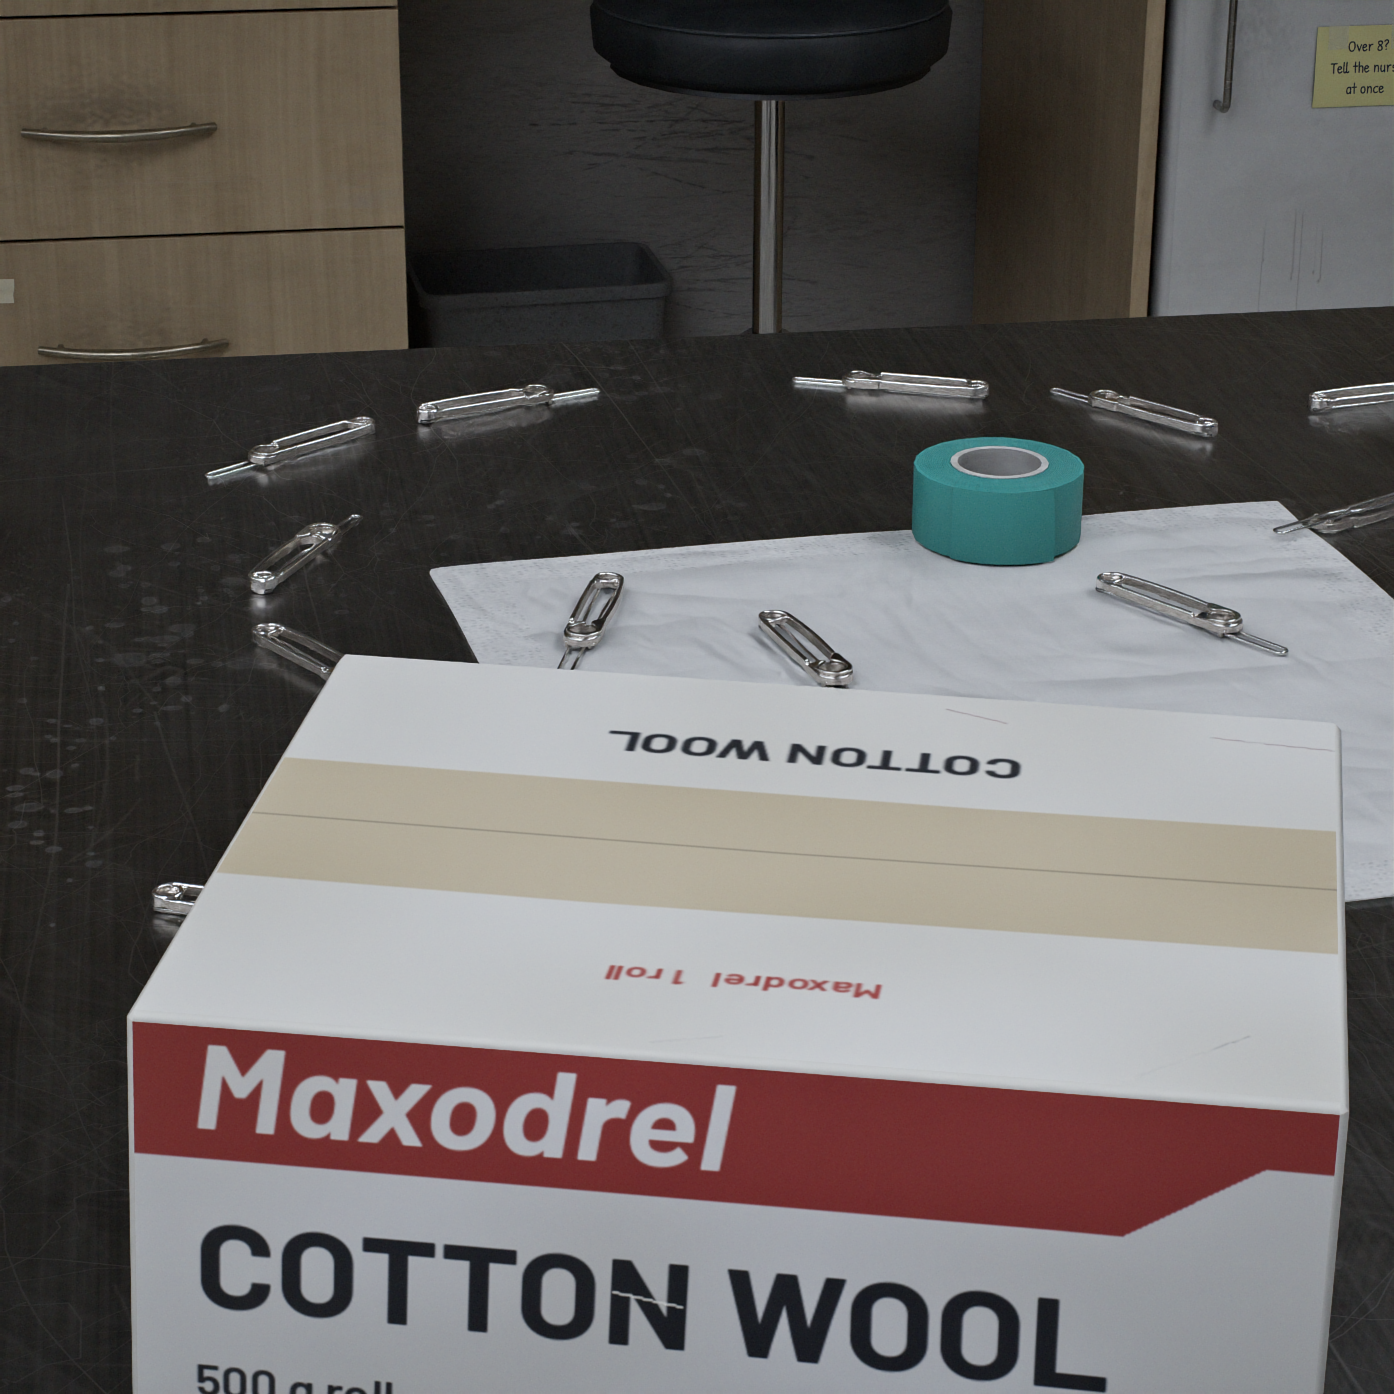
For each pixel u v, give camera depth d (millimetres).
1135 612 1022
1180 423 1181
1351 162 3140
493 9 3569
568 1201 541
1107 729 643
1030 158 3489
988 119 3655
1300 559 1065
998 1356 538
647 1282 544
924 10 3034
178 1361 567
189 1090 547
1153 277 3172
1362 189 3153
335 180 2983
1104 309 3247
